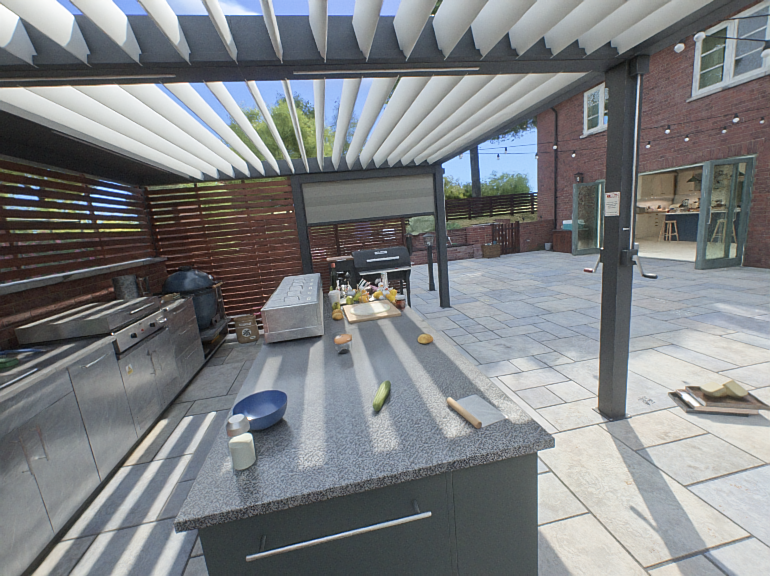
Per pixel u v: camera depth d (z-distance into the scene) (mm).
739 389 2277
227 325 4787
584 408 2441
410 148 3732
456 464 817
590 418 2323
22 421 1574
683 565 1353
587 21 1486
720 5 1421
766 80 5669
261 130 29675
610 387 2261
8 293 2256
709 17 1493
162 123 2510
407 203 5090
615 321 2155
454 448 855
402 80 2243
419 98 2553
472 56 1658
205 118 2220
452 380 1206
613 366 2215
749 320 3746
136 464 2311
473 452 834
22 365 1834
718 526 1495
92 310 2567
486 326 4383
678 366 2905
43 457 1633
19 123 2253
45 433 1686
